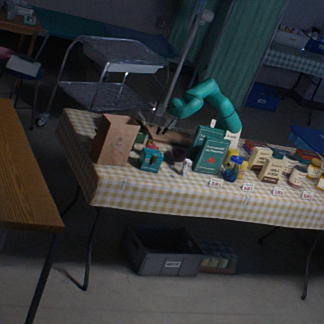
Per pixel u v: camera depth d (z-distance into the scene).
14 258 3.991
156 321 4.004
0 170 2.804
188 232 4.687
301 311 4.688
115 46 5.493
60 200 4.745
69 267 4.129
